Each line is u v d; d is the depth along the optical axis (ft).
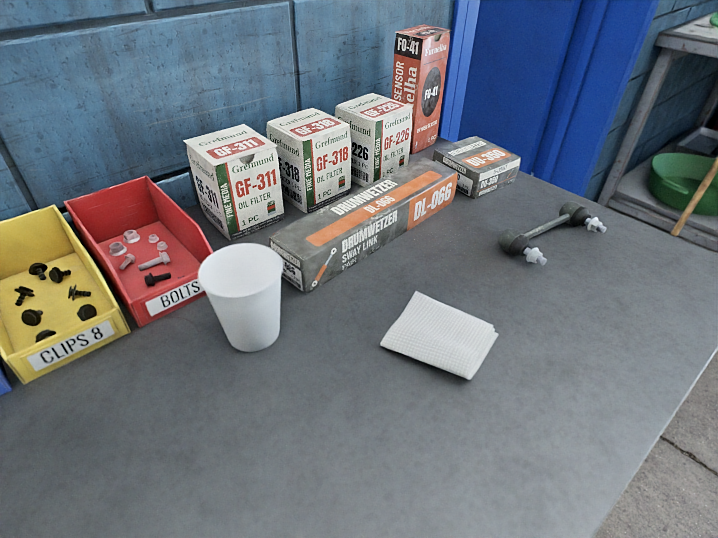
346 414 1.386
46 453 1.279
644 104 5.831
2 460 1.262
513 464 1.272
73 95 1.721
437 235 2.112
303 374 1.498
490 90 6.418
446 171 2.220
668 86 6.577
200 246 1.801
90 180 1.914
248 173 1.920
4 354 1.373
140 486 1.212
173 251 1.977
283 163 2.178
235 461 1.268
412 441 1.321
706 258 2.005
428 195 2.114
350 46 2.465
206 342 1.598
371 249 1.973
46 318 1.663
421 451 1.298
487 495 1.206
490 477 1.243
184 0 1.812
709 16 6.000
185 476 1.234
